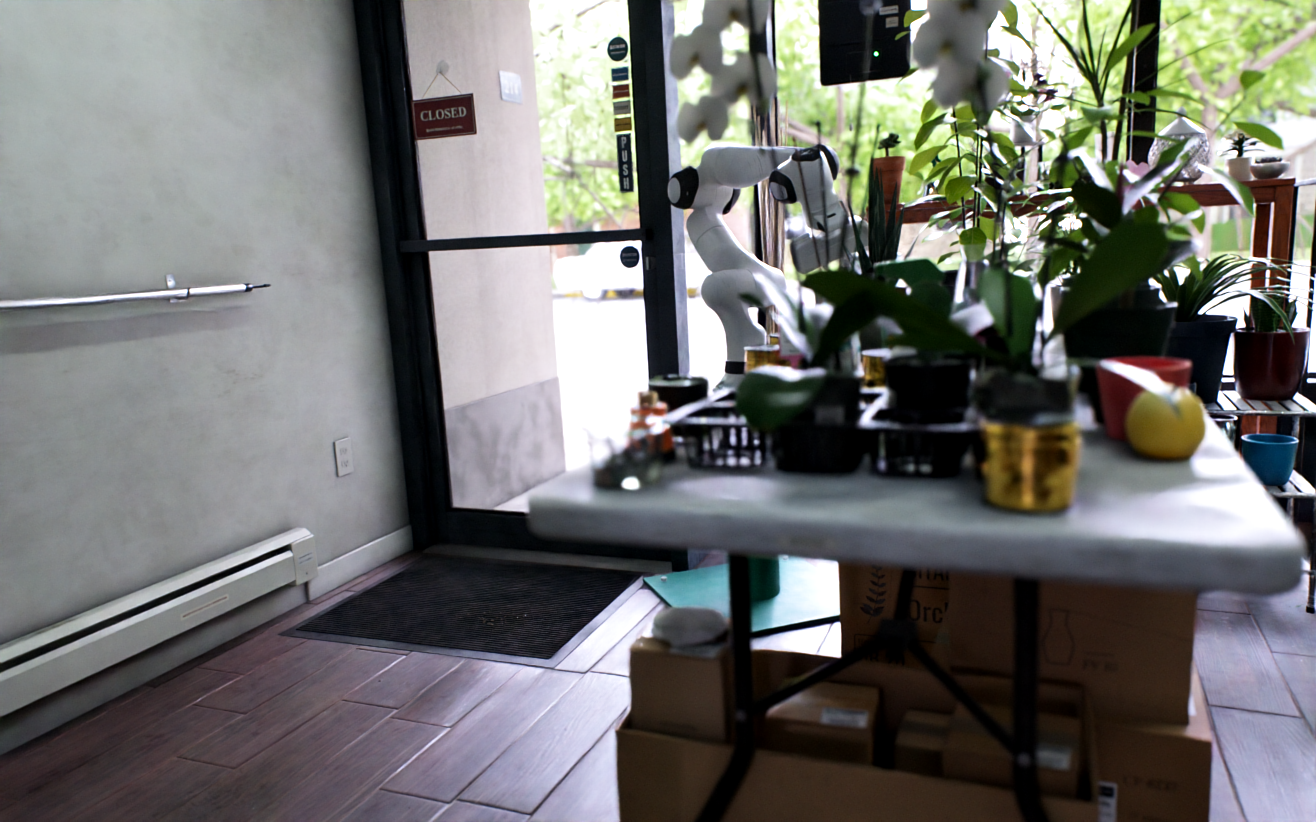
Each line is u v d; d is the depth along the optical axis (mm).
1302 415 2368
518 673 2318
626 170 2849
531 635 2520
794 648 2375
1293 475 2563
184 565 2486
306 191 2853
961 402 1161
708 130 1121
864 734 1324
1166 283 2440
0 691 1994
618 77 2805
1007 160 2218
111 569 2296
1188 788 1354
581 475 1165
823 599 2644
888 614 2072
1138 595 1363
